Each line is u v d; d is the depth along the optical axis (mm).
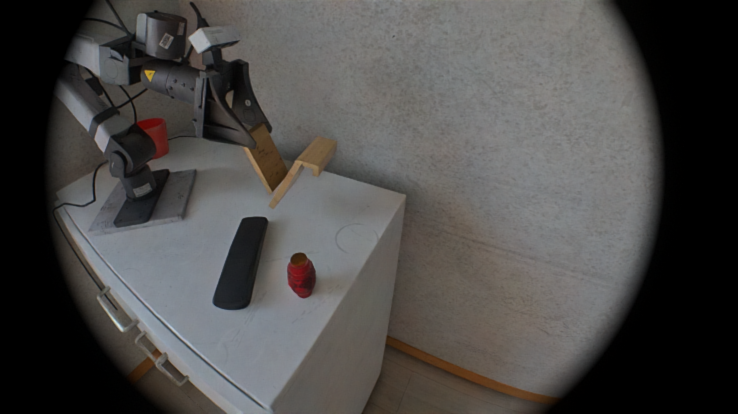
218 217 521
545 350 778
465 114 587
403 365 1099
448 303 885
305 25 668
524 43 472
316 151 410
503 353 875
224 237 474
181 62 407
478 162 622
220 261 427
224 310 353
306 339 323
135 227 479
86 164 713
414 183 732
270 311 355
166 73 374
